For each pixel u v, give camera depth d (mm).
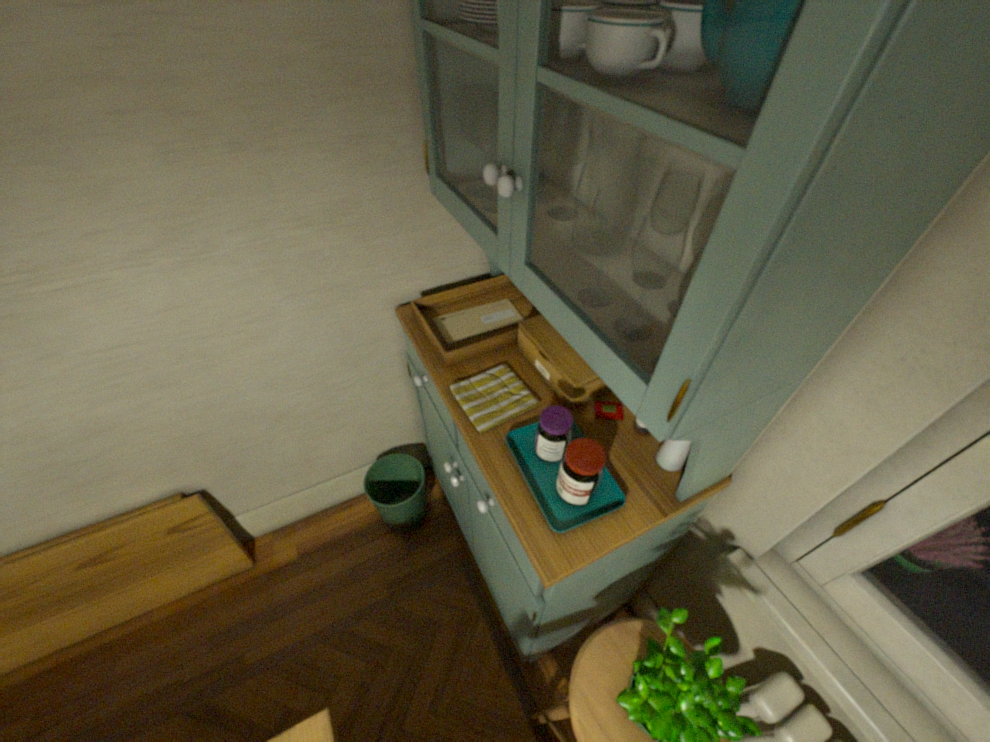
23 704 1266
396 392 1470
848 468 639
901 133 301
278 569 1546
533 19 470
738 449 725
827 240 359
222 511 1468
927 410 525
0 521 1107
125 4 635
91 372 963
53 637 1323
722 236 350
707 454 652
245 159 830
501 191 605
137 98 706
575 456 711
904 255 467
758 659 979
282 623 1427
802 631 794
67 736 1219
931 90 283
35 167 706
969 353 472
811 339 513
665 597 1273
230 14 691
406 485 1722
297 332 1137
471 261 1244
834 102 253
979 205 428
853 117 264
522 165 592
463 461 1050
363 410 1454
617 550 788
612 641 831
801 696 812
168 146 765
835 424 634
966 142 355
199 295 959
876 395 571
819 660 763
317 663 1351
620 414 937
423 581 1527
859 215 355
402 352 1358
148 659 1349
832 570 791
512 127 583
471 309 1173
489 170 623
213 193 843
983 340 458
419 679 1328
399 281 1176
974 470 550
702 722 552
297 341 1155
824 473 676
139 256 857
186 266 908
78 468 1108
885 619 729
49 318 857
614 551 782
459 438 992
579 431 890
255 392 1203
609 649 822
